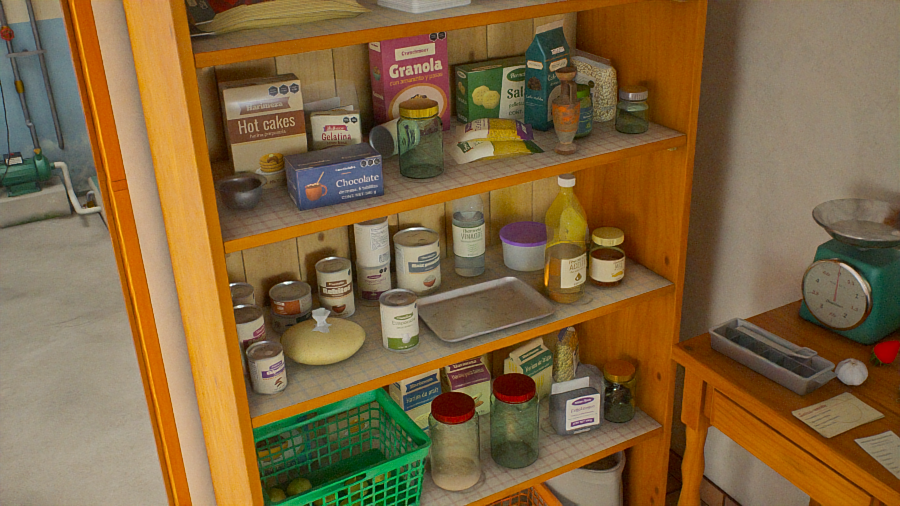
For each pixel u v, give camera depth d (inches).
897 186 71.53
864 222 68.91
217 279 57.59
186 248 64.36
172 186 63.42
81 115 189.72
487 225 85.67
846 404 60.48
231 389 61.70
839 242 68.92
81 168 193.64
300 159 61.69
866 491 55.42
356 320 74.67
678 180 74.98
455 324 73.41
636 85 73.68
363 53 73.30
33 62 181.70
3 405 125.35
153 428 81.29
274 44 53.96
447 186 64.33
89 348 138.34
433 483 78.84
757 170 84.25
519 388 78.13
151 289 73.27
